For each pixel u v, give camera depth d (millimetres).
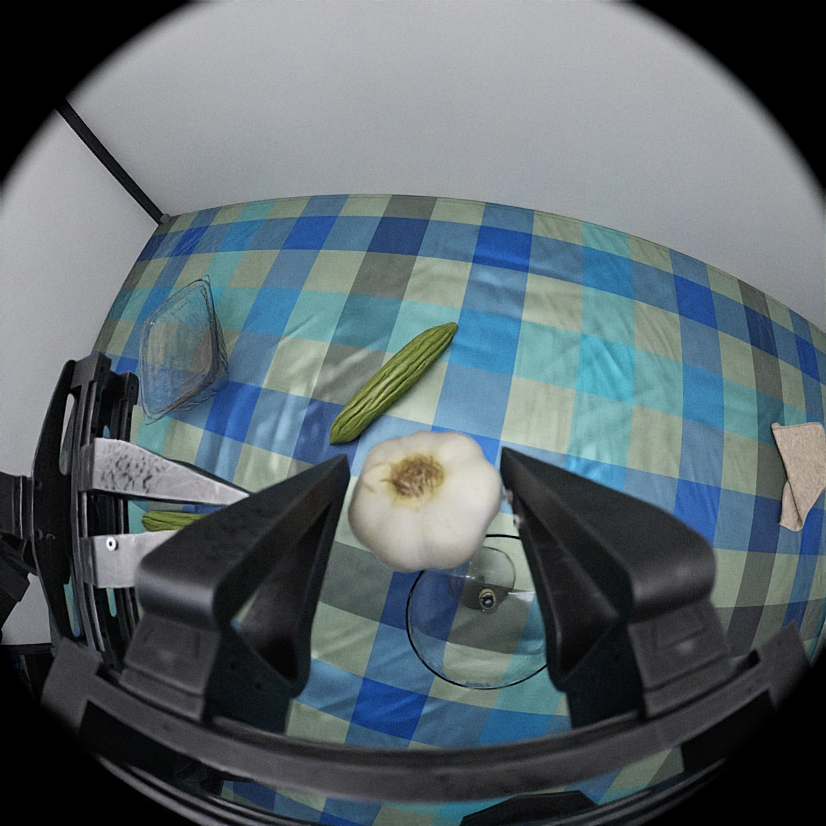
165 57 204
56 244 371
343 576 367
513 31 190
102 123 293
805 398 312
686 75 145
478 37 210
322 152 434
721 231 325
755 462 315
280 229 523
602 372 383
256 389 444
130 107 282
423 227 476
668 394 362
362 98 327
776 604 249
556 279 423
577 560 64
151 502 427
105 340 546
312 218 518
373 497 107
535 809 227
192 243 565
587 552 59
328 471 102
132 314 545
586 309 406
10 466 357
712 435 339
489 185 440
